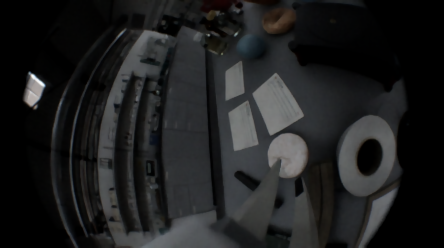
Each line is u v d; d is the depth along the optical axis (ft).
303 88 0.476
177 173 4.582
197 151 5.487
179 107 5.623
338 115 0.310
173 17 15.981
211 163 6.023
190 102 6.092
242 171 0.785
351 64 0.186
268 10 0.623
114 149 4.168
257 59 0.766
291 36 0.500
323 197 0.239
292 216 0.391
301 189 0.248
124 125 5.392
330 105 0.347
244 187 0.740
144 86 6.708
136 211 3.669
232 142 0.921
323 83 0.374
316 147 0.397
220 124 1.091
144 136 5.959
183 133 5.352
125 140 5.219
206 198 4.902
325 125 0.368
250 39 0.603
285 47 0.553
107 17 8.579
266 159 0.638
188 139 5.409
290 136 0.488
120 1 6.901
